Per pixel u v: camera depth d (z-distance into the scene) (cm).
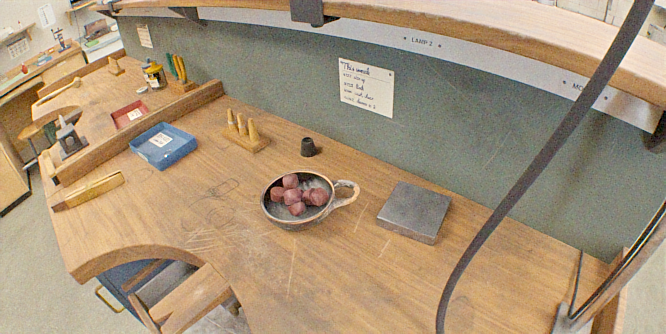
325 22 40.1
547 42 24.5
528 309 38.3
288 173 56.7
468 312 39.3
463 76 44.5
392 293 42.5
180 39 95.7
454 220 52.1
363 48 53.4
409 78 50.9
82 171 65.5
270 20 60.3
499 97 42.5
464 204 54.7
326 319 40.0
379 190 58.6
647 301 116.0
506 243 47.5
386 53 51.1
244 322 62.3
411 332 37.9
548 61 25.3
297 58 65.3
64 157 72.2
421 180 60.1
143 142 74.9
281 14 57.5
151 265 62.2
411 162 60.5
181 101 82.8
